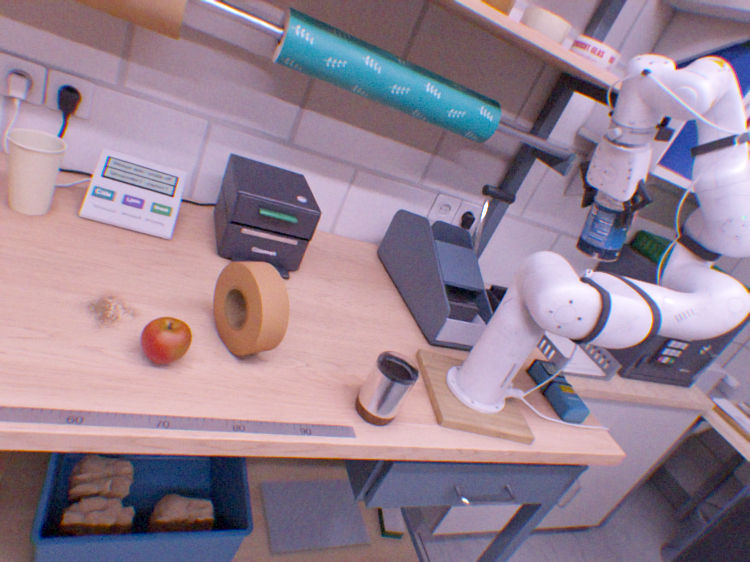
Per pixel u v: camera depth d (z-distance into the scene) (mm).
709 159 865
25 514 1190
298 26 930
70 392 656
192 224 1152
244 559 1311
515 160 1471
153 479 1386
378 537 1531
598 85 1216
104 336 761
